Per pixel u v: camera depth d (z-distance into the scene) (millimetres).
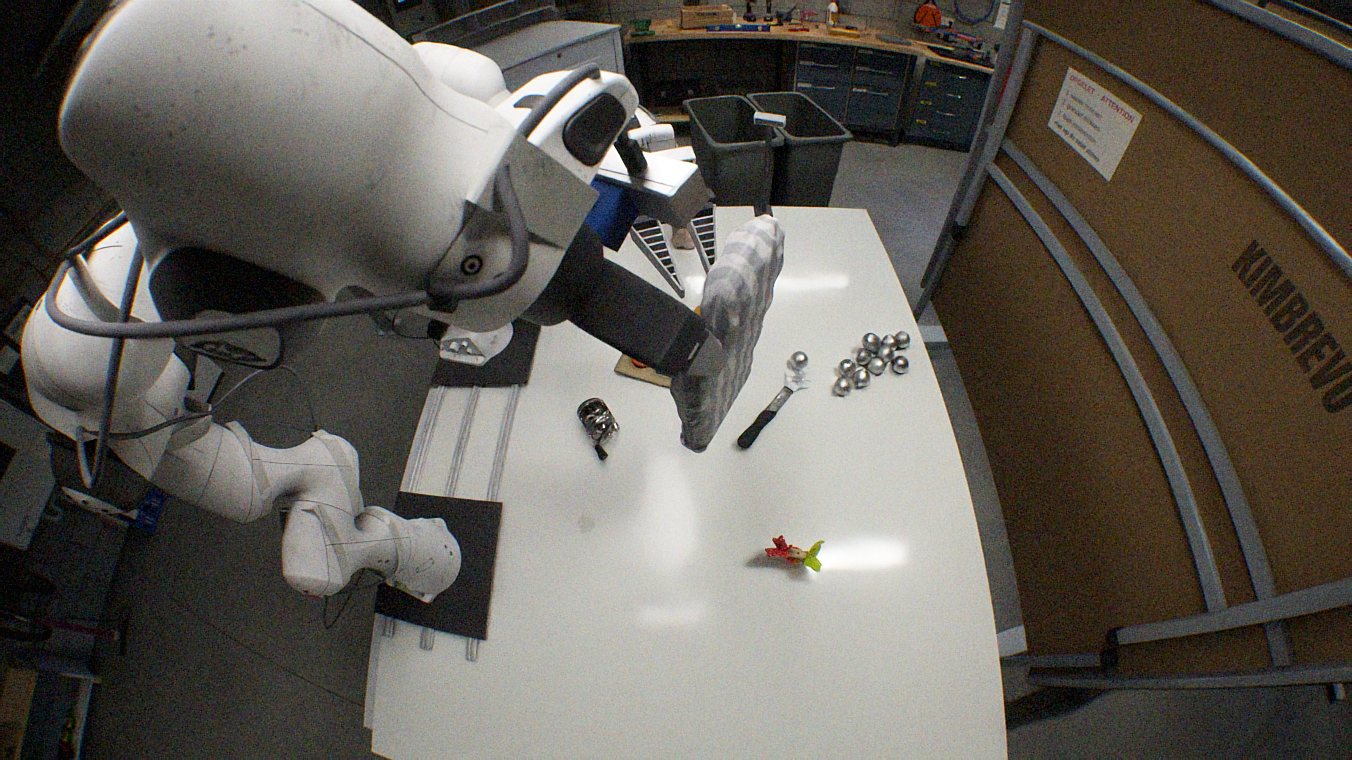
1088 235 666
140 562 1113
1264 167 236
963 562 712
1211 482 374
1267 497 260
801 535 782
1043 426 899
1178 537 428
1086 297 666
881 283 1165
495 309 154
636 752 549
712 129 1732
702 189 202
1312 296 196
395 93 85
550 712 589
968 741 497
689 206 201
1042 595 808
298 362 2011
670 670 642
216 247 76
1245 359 320
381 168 92
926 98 2738
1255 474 288
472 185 116
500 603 711
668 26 2520
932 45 2649
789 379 984
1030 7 639
